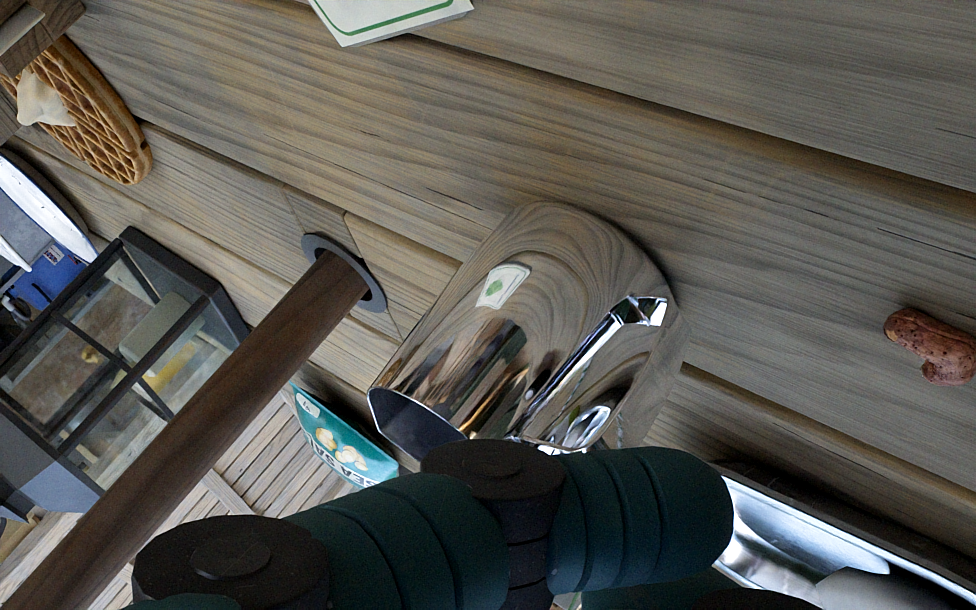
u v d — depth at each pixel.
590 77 0.311
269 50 0.447
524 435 0.339
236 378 0.573
